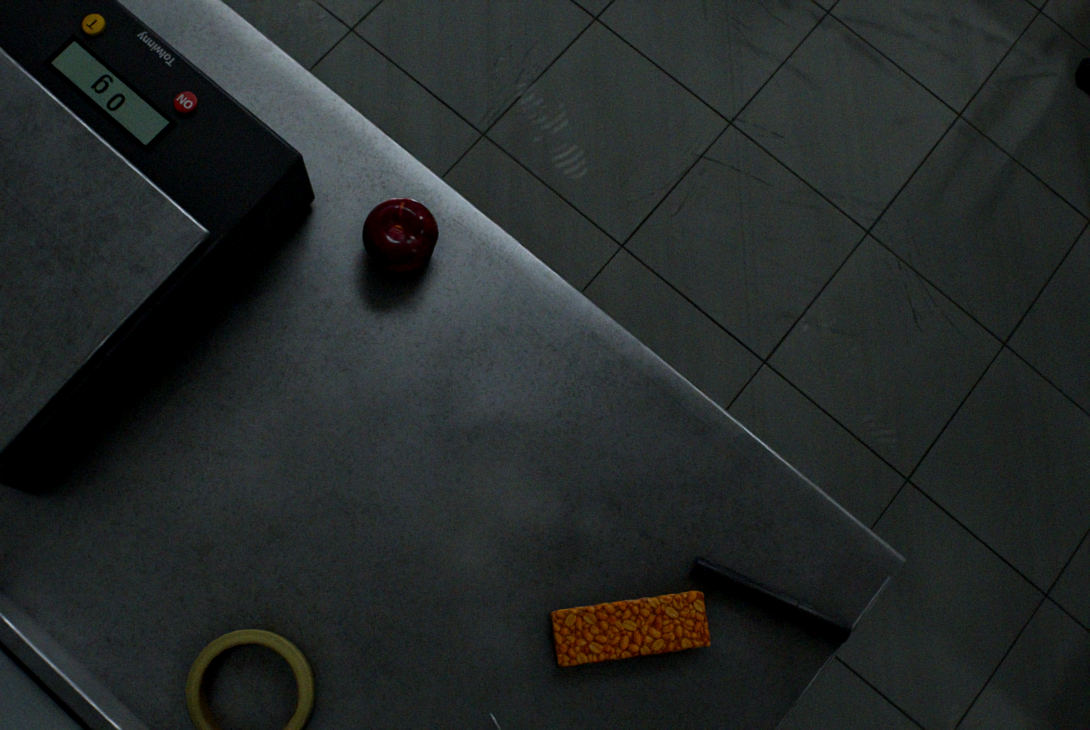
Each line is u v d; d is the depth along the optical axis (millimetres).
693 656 892
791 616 893
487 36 2010
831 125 2017
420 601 888
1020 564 1844
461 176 1940
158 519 888
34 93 853
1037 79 2077
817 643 902
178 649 864
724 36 2046
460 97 1977
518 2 2032
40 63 872
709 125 1999
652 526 916
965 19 2097
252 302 937
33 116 848
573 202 1943
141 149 860
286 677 865
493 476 917
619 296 1908
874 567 921
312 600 882
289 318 936
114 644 861
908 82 2052
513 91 1987
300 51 1977
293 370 926
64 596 867
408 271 954
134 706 851
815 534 924
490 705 872
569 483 920
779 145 1999
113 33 883
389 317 943
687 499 923
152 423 906
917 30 2082
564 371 942
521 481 917
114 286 820
